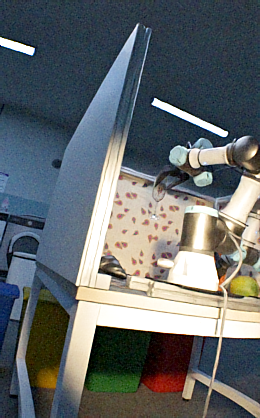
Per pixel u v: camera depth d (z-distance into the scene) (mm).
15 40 2802
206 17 2144
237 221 757
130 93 614
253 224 1018
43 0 2228
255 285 1148
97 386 1512
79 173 828
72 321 511
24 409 800
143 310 553
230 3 1946
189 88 3130
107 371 1546
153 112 3747
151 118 3902
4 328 1378
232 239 717
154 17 2268
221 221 765
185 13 2154
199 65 2747
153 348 1772
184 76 2954
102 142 635
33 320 1430
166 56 2720
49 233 1119
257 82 2783
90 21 2434
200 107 3436
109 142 569
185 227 712
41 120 4510
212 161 788
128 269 1589
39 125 4485
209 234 686
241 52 2439
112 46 2722
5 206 3786
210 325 610
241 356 2926
